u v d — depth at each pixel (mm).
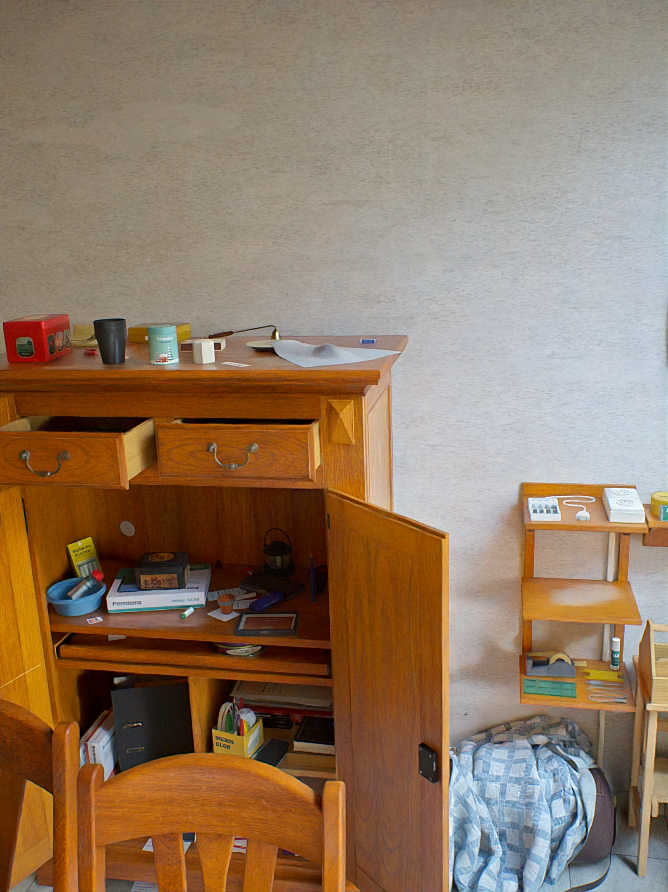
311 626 2218
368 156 2316
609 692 2398
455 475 2510
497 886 2322
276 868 2320
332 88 2287
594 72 2160
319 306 2451
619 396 2362
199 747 2299
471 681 2679
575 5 2128
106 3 2337
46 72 2418
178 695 2465
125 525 2761
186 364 2010
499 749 2545
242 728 2248
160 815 1434
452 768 2367
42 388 2065
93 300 2575
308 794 1381
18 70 2432
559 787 2422
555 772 2455
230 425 1900
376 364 1922
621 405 2367
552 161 2234
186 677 2534
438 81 2233
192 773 1427
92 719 2678
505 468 2476
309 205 2380
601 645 2566
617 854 2515
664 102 2148
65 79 2414
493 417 2443
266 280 2460
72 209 2512
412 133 2280
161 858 1446
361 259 2393
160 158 2423
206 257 2475
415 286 2385
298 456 1882
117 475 1877
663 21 2102
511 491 2491
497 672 2654
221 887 1433
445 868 1886
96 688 2701
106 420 2334
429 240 2345
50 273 2578
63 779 1548
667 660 2395
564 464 2441
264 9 2266
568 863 2391
